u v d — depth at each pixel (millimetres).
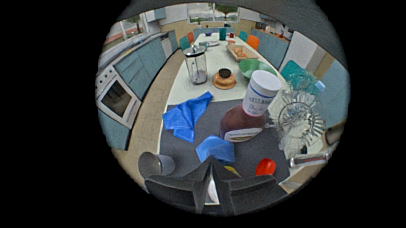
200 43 664
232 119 143
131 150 509
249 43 1207
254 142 231
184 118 261
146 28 1406
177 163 168
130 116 738
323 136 651
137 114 924
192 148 212
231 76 403
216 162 66
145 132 766
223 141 212
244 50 744
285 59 1486
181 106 292
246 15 2266
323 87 131
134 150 530
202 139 235
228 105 337
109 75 404
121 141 428
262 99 87
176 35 2480
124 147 435
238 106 150
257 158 190
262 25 2171
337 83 468
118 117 503
